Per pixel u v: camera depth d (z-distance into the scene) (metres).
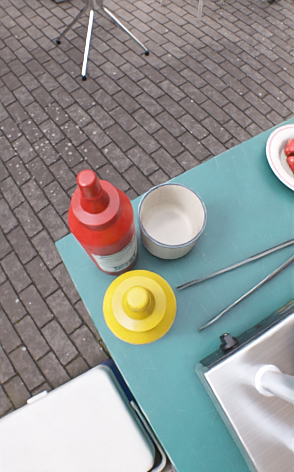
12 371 1.119
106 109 1.600
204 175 0.460
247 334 0.333
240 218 0.434
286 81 1.705
